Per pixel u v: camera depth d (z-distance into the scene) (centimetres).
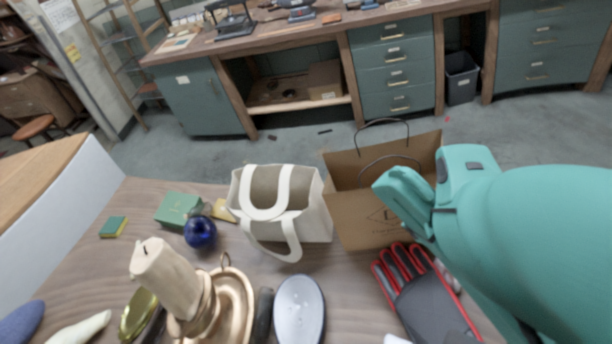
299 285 56.7
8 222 103.3
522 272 16.3
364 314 51.9
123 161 232.4
